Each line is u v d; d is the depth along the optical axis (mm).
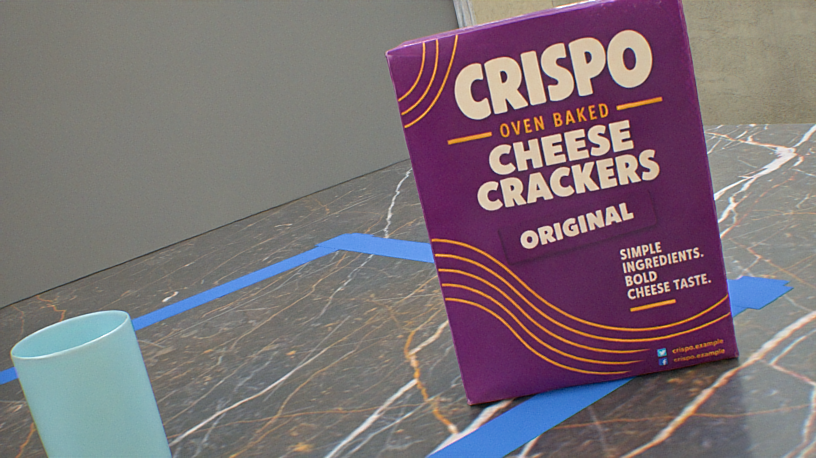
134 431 573
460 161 579
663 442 525
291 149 1393
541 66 562
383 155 1480
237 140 1346
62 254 1219
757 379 567
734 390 561
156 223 1287
